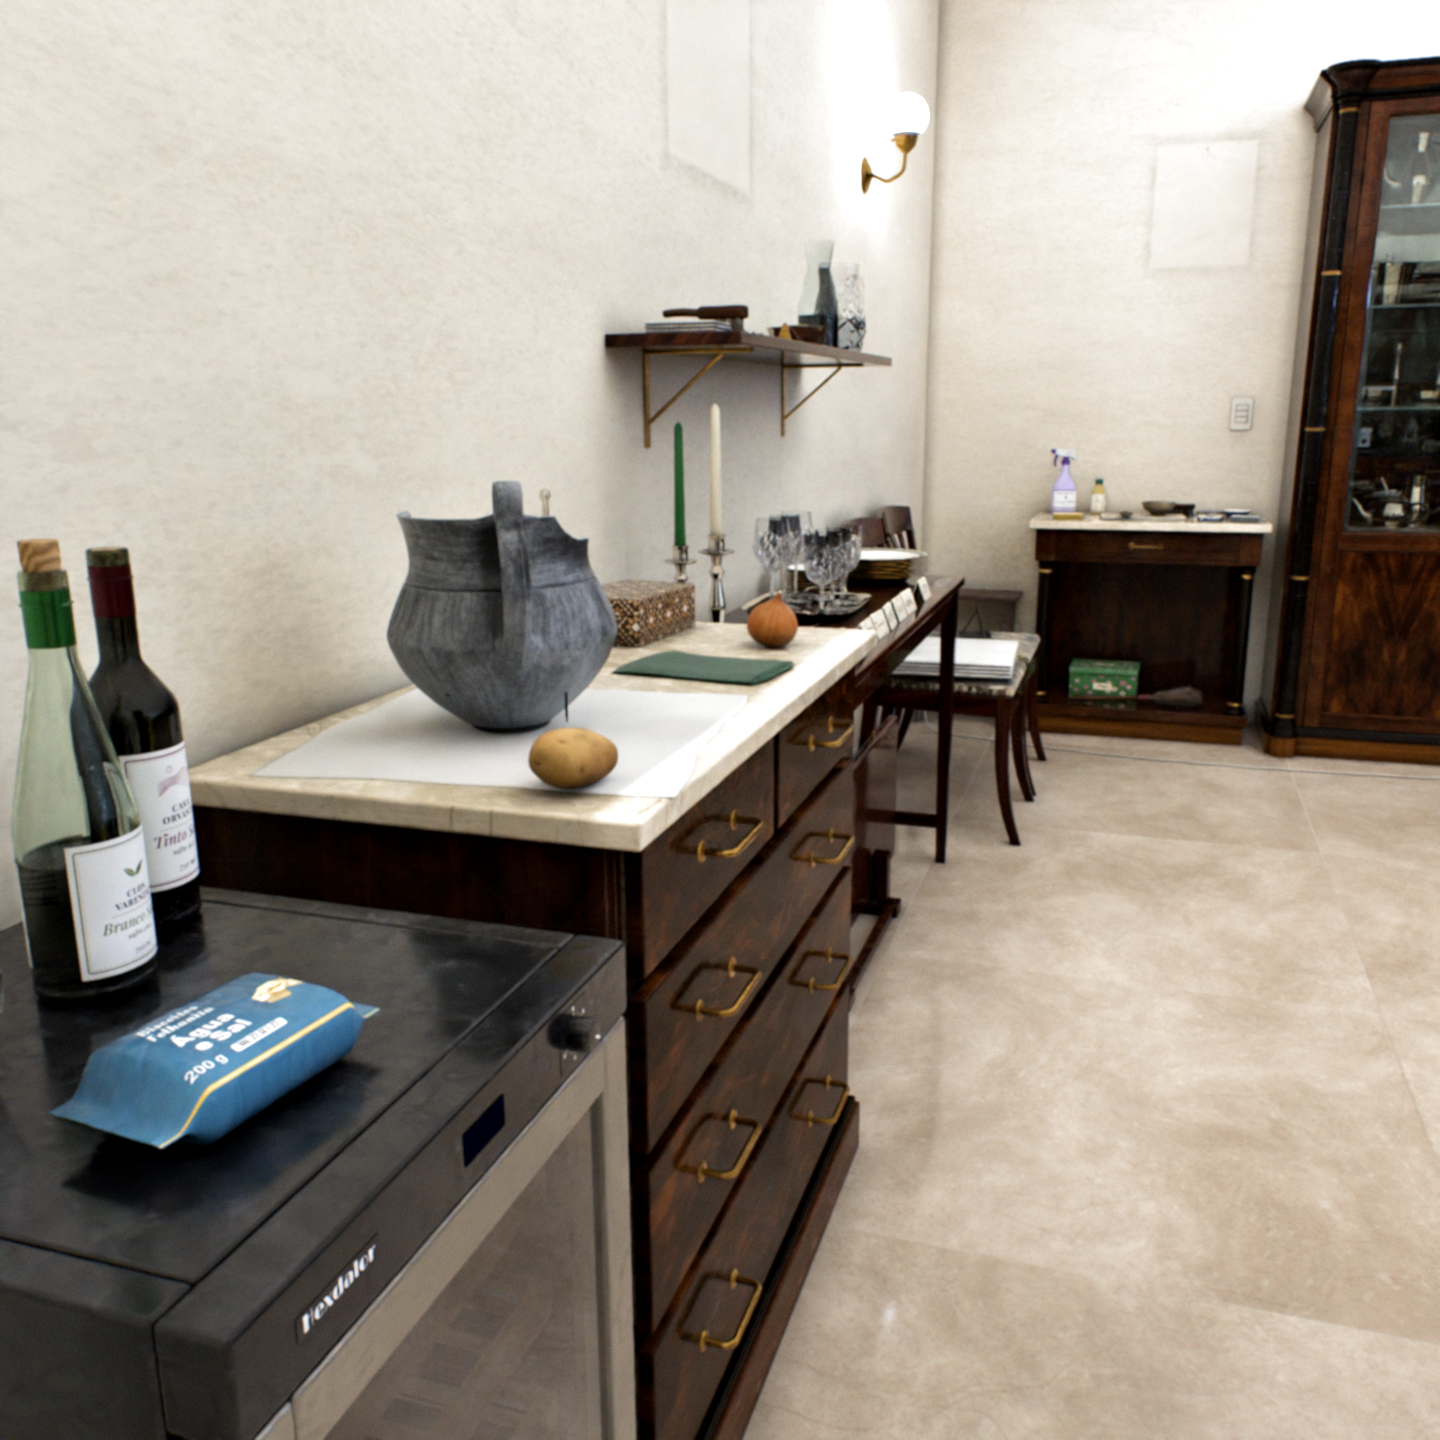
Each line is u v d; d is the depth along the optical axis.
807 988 1.801
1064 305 4.980
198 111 1.222
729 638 1.929
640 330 2.293
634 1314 1.269
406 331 1.582
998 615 5.337
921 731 5.015
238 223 1.284
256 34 1.291
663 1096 1.244
